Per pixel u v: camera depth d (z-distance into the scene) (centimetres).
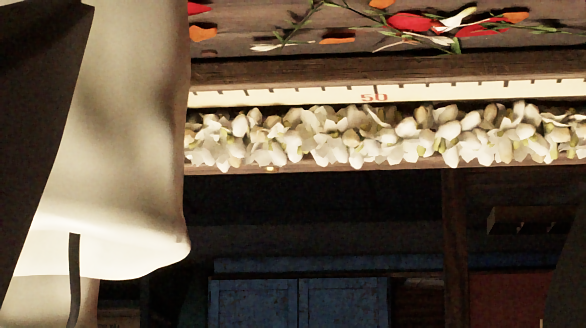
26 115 7.3
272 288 518.6
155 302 562.0
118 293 565.0
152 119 24.3
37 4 8.0
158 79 24.7
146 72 24.6
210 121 49.9
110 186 23.6
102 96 24.0
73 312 25.1
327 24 44.9
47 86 7.6
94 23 24.3
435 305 546.0
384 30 45.7
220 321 518.4
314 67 48.0
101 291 566.2
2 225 7.5
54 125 8.5
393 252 516.7
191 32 44.8
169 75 25.0
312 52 48.1
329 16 44.1
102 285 566.8
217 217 443.9
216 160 50.4
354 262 521.2
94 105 23.9
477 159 53.4
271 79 48.1
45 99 7.7
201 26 45.1
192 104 50.2
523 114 49.6
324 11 43.6
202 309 558.7
